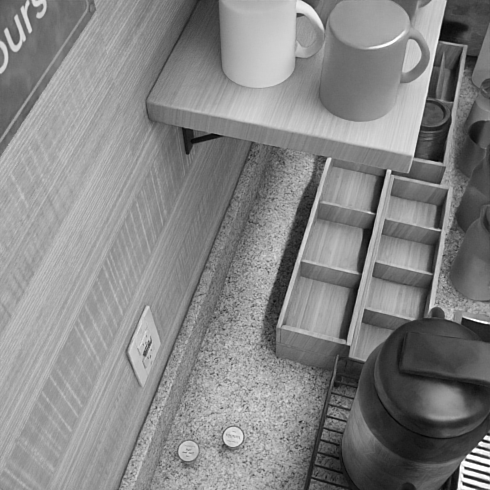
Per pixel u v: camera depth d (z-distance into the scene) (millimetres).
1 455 575
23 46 463
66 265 615
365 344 1149
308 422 1084
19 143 490
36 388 612
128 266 776
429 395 711
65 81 535
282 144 699
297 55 715
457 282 1194
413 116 686
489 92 1308
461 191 1337
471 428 723
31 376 597
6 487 599
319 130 678
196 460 1053
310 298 1143
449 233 1282
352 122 683
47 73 501
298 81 718
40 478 668
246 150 1258
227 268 1226
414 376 721
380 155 671
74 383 698
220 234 1169
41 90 499
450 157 1386
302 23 770
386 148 663
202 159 978
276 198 1336
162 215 856
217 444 1067
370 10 634
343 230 1220
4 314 526
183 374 1077
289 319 1122
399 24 622
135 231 772
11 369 558
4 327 530
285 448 1061
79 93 563
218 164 1076
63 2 500
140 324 855
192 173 944
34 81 486
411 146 664
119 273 753
